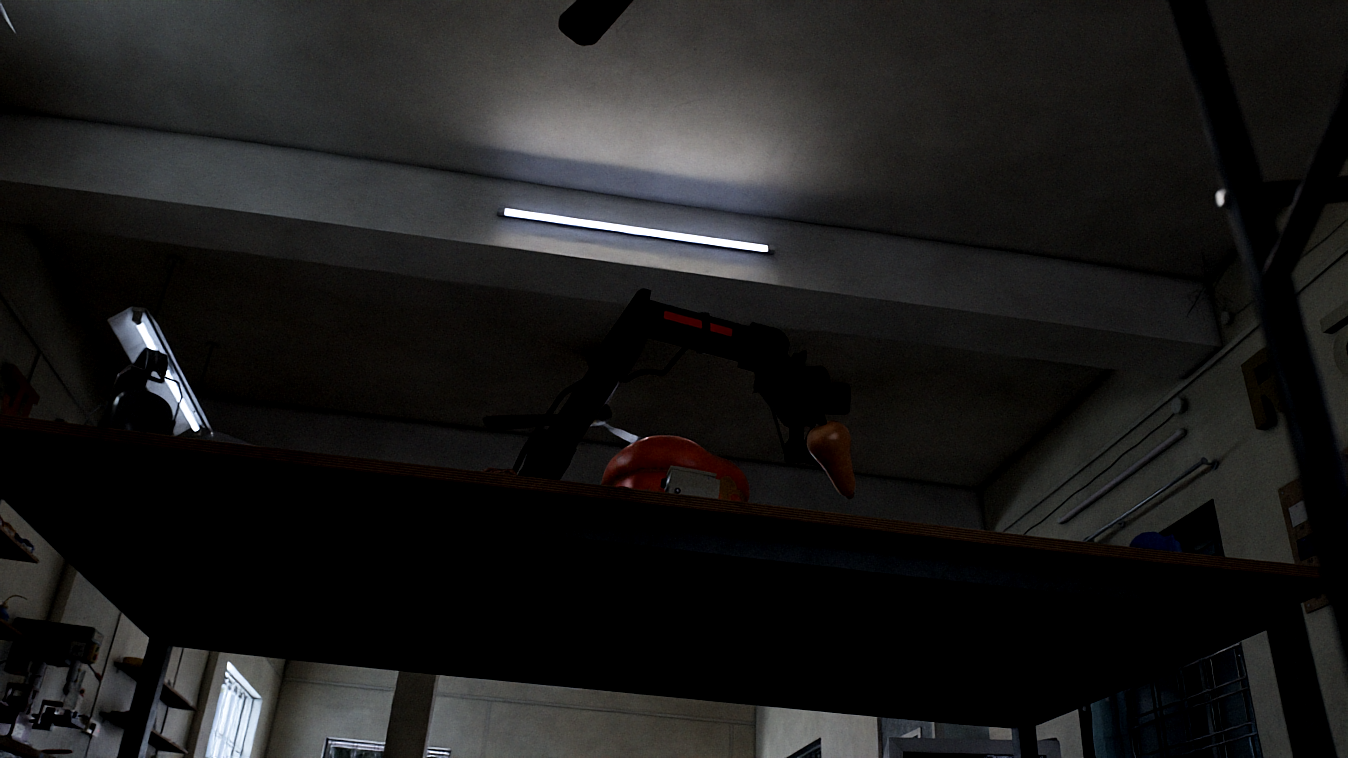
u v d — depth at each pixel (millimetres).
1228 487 4301
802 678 2101
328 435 6292
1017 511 6219
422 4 3544
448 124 4060
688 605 1715
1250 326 4269
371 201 4167
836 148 4038
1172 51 3498
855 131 3950
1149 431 4949
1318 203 629
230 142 4208
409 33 3662
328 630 2004
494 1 3514
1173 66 3556
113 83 3962
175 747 7391
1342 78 3531
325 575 1693
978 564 1424
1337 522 618
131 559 1692
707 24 3542
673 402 5993
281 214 4073
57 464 1301
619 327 1663
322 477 1327
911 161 4077
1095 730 4852
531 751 11575
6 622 4648
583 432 1581
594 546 1374
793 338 5290
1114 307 4473
